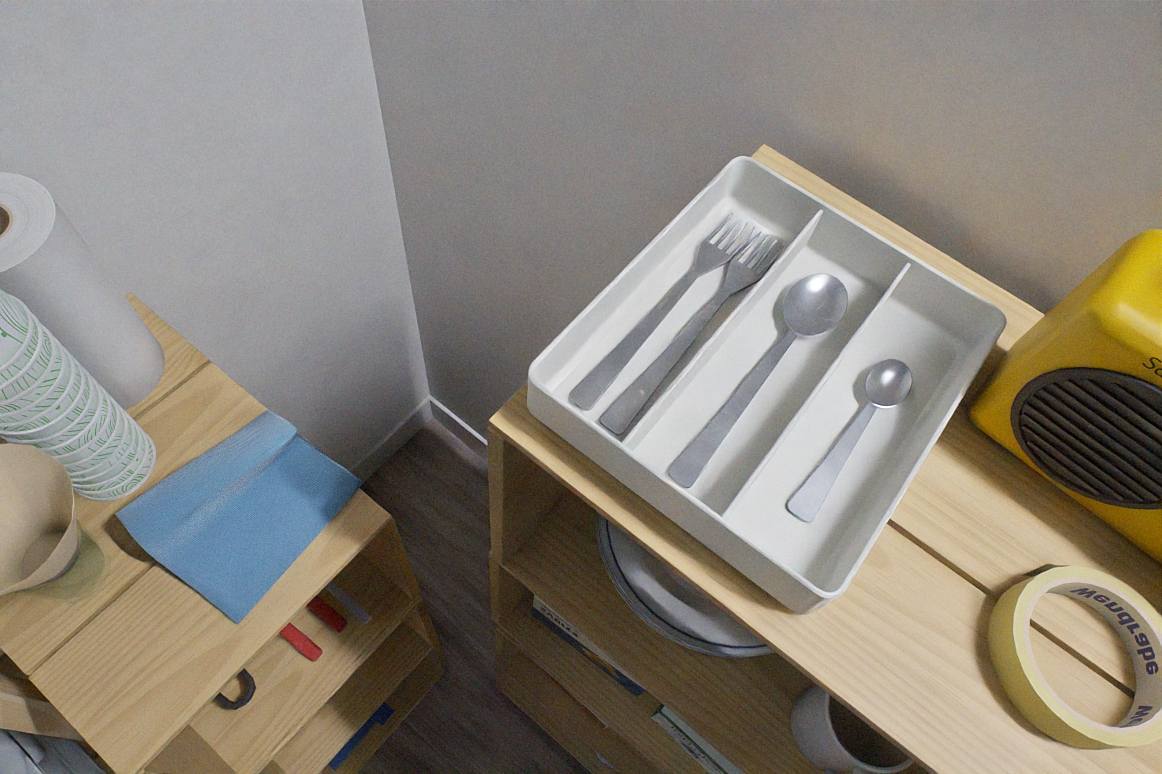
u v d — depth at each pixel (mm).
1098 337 391
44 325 638
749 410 491
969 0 477
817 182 595
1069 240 540
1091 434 430
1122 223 509
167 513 679
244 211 936
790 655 424
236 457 712
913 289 526
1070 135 492
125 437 691
